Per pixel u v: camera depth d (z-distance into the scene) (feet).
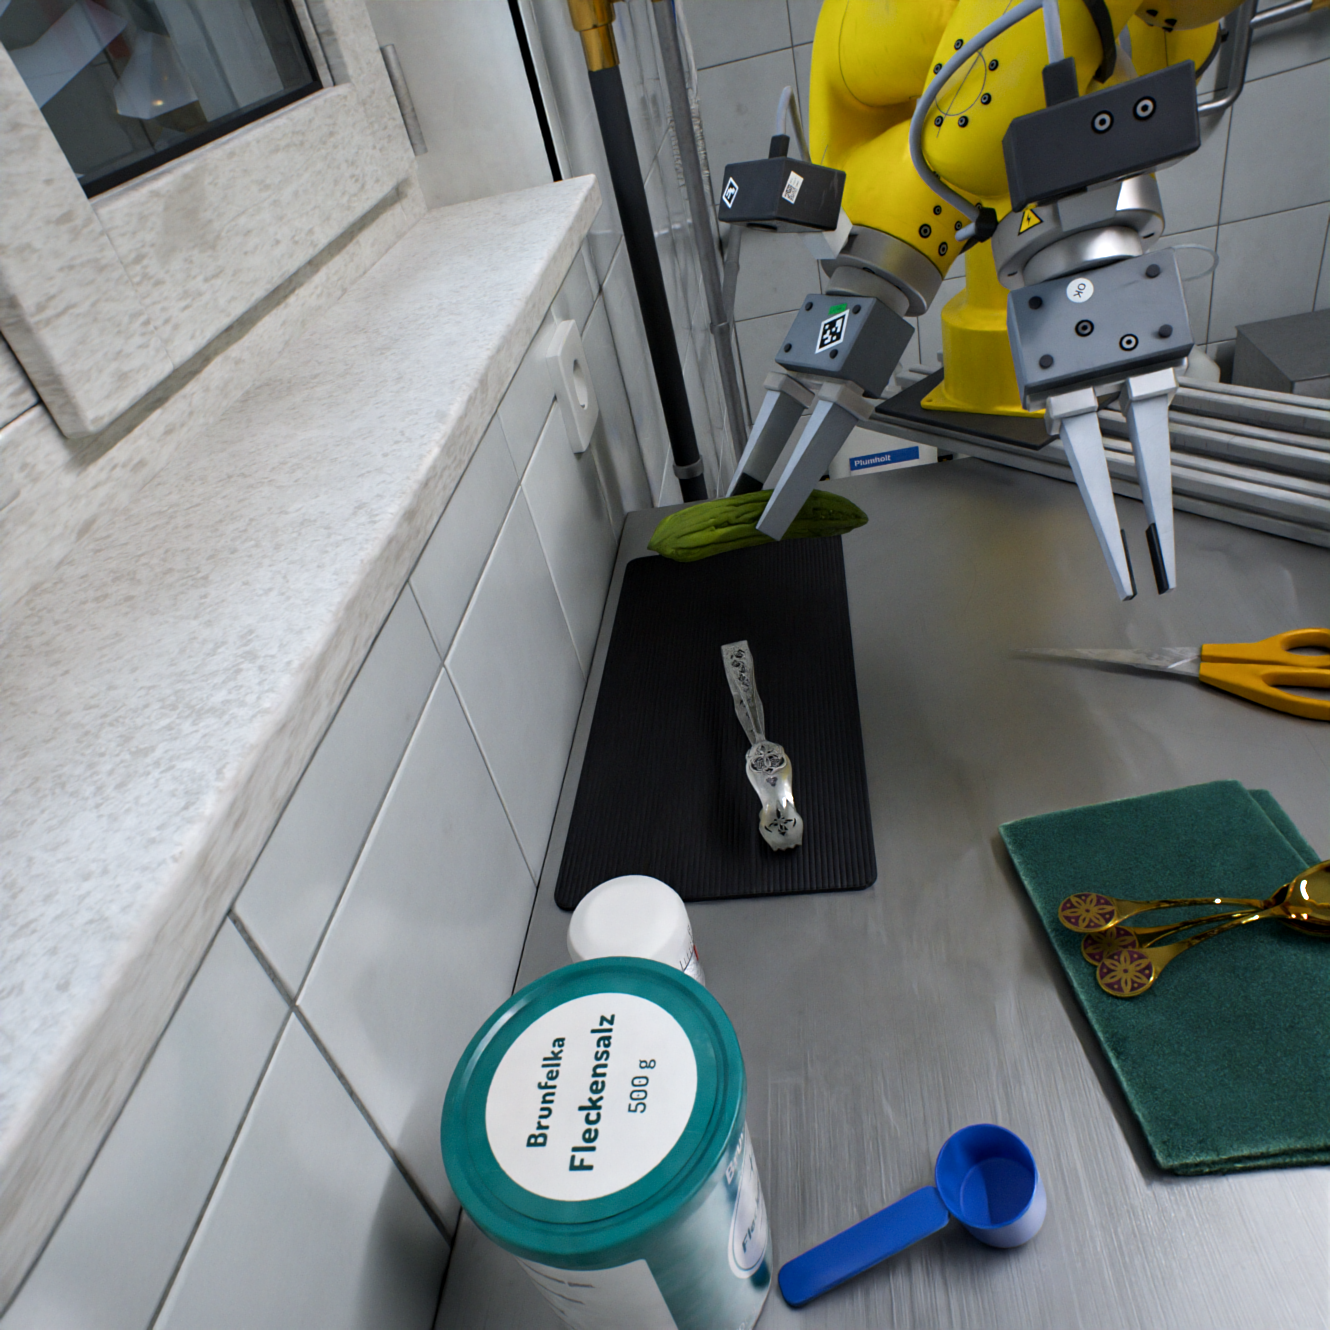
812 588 2.679
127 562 1.472
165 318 1.731
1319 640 2.106
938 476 3.024
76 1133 0.772
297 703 1.122
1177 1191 1.376
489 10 2.819
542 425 2.514
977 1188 1.417
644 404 3.862
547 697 2.285
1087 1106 1.485
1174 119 1.343
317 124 2.354
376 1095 1.383
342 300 2.449
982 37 1.473
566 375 2.650
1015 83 1.505
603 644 2.704
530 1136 1.182
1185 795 1.843
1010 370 2.901
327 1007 1.292
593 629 2.742
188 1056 1.041
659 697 2.447
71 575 1.477
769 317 7.818
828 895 1.880
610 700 2.480
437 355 1.948
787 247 7.515
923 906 1.817
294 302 2.282
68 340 1.509
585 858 2.073
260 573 1.350
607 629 2.759
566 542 2.589
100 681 1.208
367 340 2.130
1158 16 1.605
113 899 0.892
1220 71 6.679
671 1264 1.146
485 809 1.859
